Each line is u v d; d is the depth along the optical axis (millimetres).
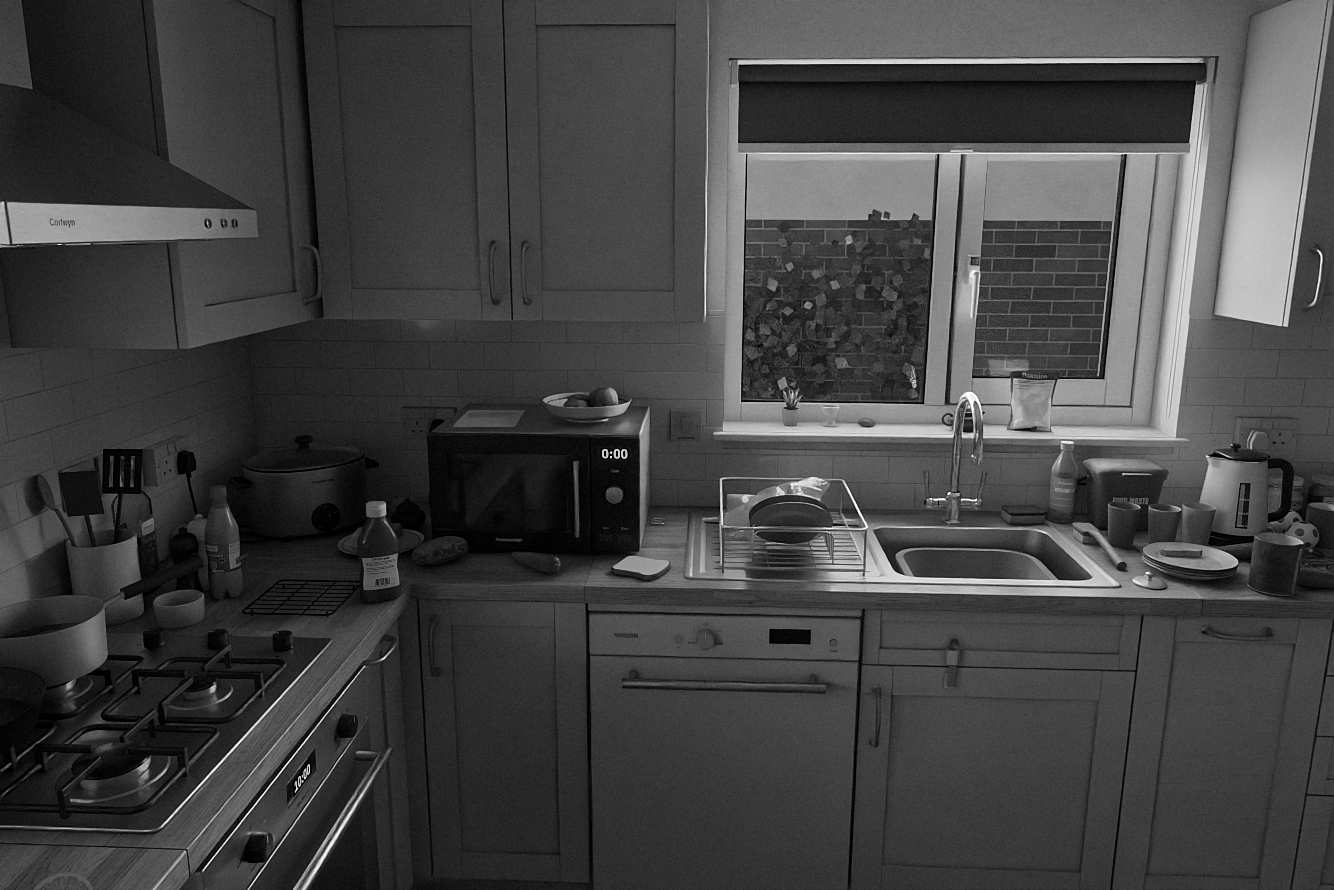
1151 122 2455
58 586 1876
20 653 1488
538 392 2626
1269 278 2251
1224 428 2559
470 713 2213
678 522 2530
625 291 2234
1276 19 2237
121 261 1699
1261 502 2327
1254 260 2314
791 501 2213
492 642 2173
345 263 2250
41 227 1120
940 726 2166
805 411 2756
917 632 2121
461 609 2152
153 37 1618
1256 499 2322
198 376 2378
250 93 1963
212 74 1814
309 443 2687
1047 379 2611
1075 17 2370
